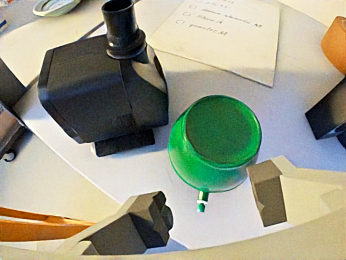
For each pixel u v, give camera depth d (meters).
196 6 0.243
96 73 0.089
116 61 0.092
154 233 0.063
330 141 0.151
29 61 0.194
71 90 0.088
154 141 0.142
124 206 0.069
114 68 0.090
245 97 0.170
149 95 0.106
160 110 0.122
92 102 0.098
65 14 0.244
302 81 0.184
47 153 1.071
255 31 0.219
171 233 0.118
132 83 0.095
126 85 0.095
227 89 0.174
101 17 0.233
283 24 0.239
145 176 0.135
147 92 0.104
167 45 0.198
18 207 0.901
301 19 0.255
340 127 0.129
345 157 0.144
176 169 0.111
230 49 0.198
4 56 0.204
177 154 0.101
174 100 0.166
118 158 0.141
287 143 0.149
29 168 1.019
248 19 0.233
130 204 0.069
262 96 0.172
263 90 0.175
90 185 0.995
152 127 0.140
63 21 0.234
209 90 0.172
